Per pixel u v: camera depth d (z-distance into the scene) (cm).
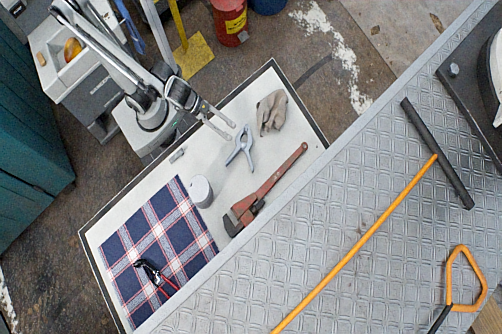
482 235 74.6
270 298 71.9
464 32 89.7
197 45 272.1
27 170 188.5
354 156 79.9
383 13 281.7
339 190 77.9
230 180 135.6
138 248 128.6
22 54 229.3
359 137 81.1
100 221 131.3
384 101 84.9
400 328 69.7
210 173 136.4
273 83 146.5
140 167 246.6
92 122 223.9
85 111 208.9
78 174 245.3
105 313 219.6
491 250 73.6
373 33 275.5
